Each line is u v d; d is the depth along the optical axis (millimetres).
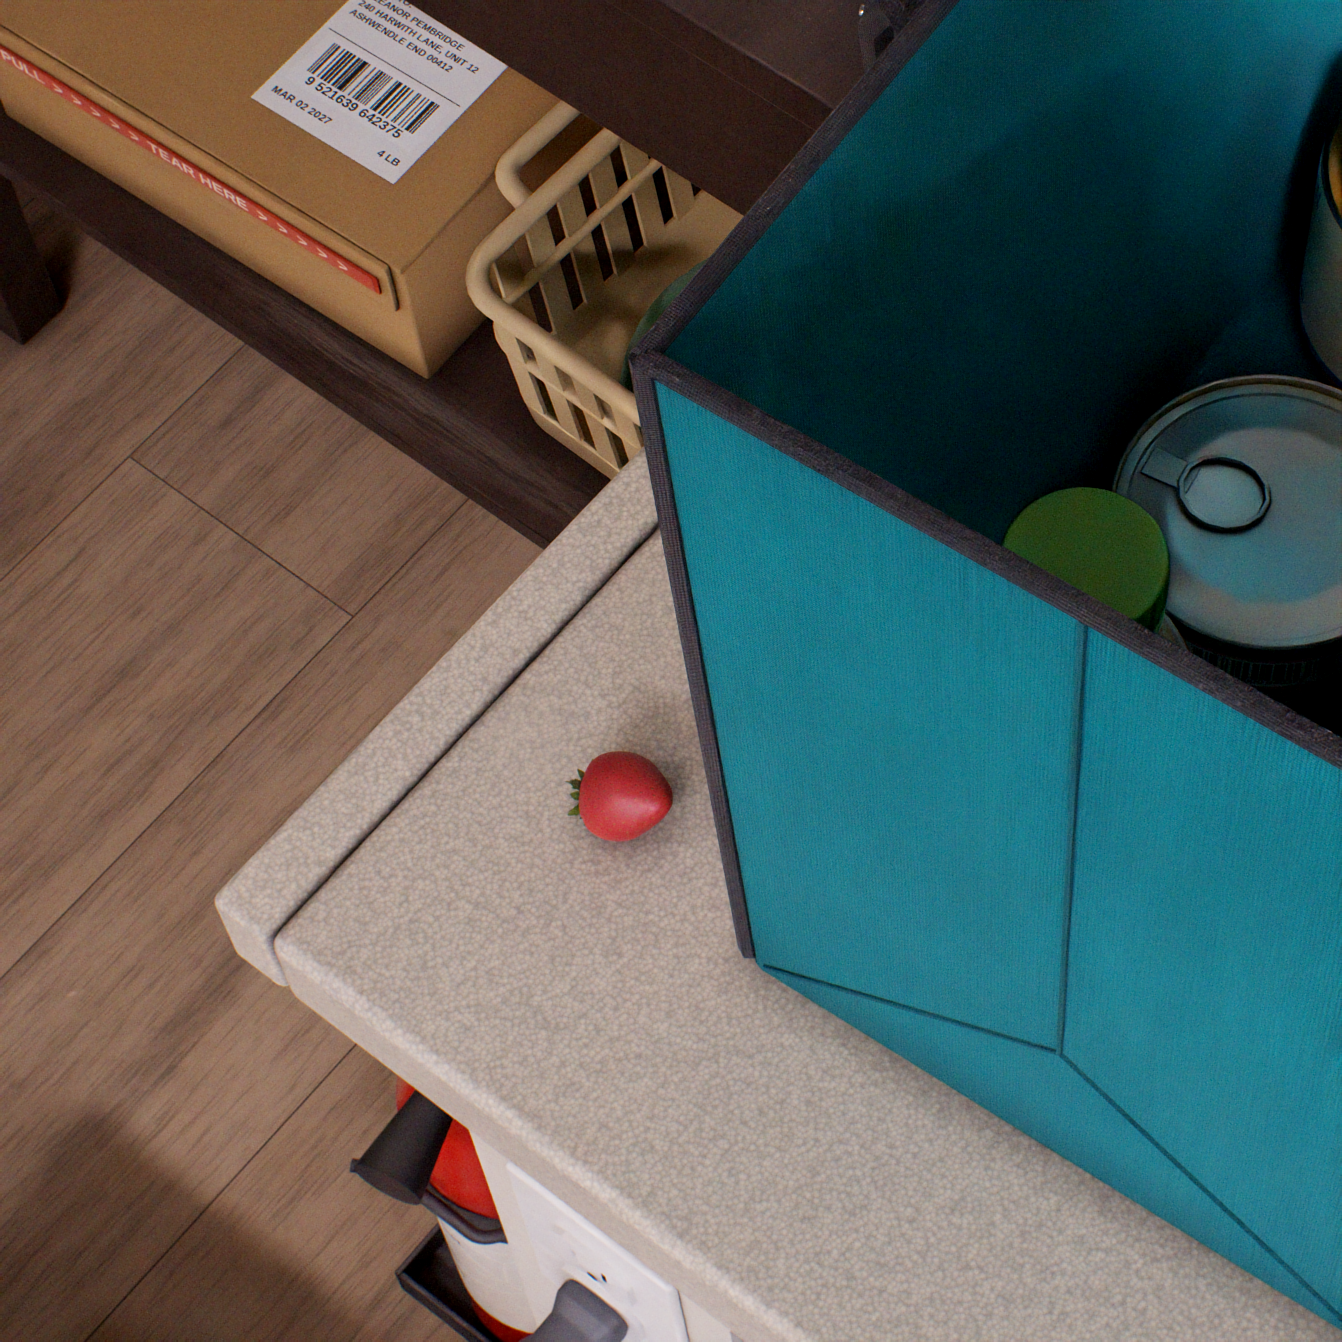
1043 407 891
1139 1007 770
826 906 843
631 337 1824
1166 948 733
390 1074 1878
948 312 791
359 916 927
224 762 1975
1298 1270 847
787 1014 911
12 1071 1883
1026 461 902
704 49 1238
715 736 796
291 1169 1852
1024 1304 871
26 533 2053
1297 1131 772
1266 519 939
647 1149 893
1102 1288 873
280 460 2075
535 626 971
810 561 684
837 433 767
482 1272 1398
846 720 739
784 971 902
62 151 1896
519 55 1370
